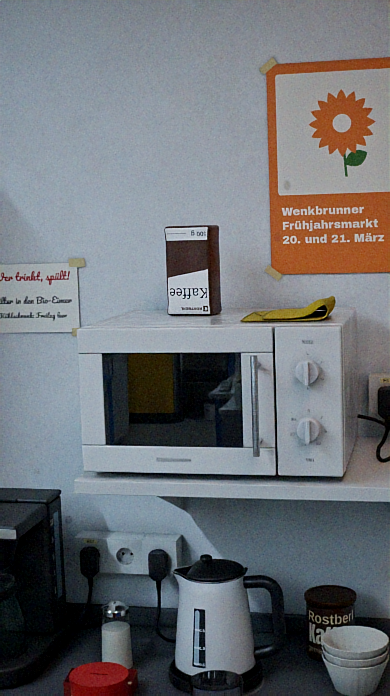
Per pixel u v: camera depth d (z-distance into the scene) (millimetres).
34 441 2282
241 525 2200
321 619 2031
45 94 2180
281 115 2073
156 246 2167
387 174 2042
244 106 2091
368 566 2150
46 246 2220
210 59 2095
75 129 2175
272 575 2199
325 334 1716
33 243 2226
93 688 1745
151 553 2169
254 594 2213
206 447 1786
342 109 2045
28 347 2258
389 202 2047
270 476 1819
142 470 1816
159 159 2143
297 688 1930
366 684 1877
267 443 1760
